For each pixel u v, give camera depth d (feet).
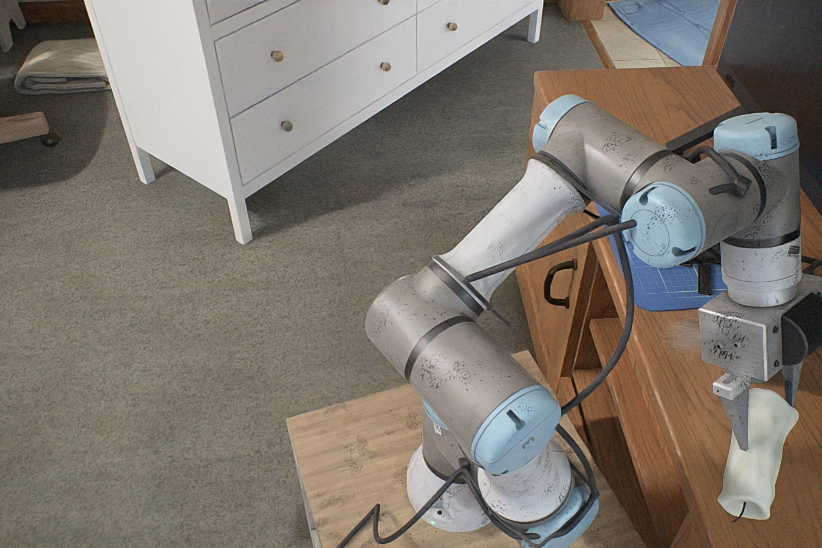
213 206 6.572
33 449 4.800
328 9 5.756
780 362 2.077
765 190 1.875
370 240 6.238
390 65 6.558
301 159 6.300
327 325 5.560
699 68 4.614
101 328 5.548
